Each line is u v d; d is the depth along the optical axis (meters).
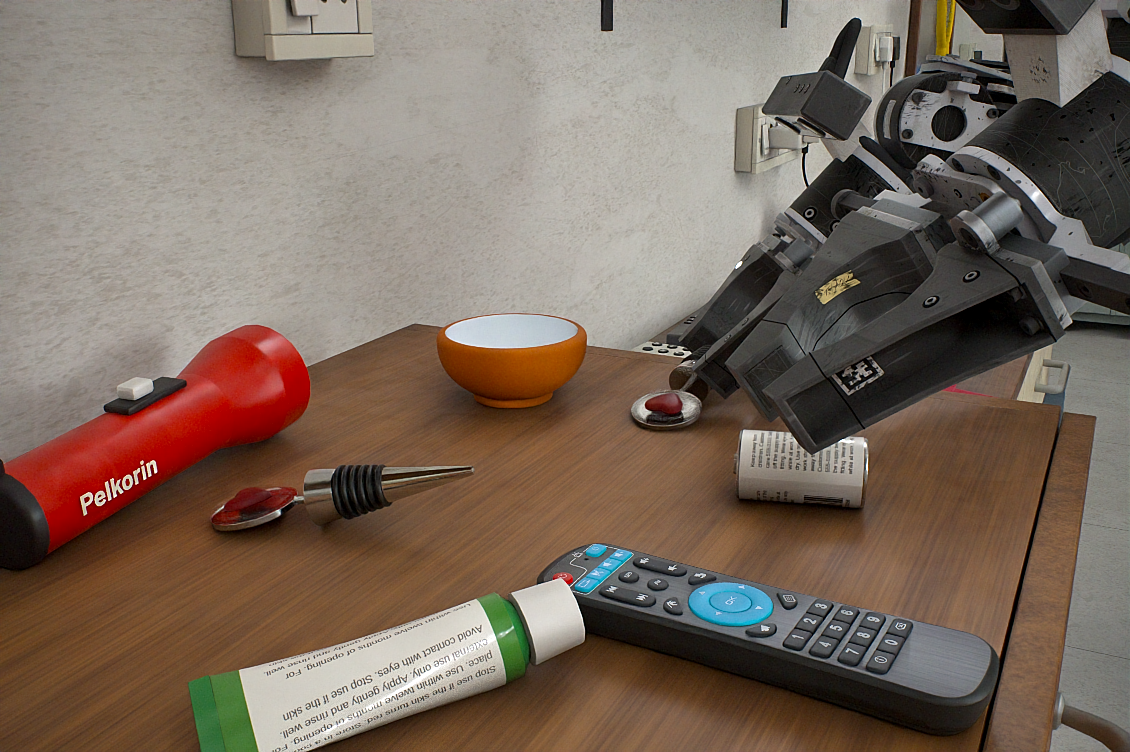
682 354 1.129
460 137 0.874
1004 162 0.355
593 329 1.143
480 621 0.365
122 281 0.596
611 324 1.183
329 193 0.740
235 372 0.564
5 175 0.526
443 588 0.447
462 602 0.436
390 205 0.802
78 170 0.562
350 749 0.347
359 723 0.346
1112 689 1.951
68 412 0.575
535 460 0.578
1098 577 2.345
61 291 0.562
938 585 0.446
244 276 0.678
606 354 0.763
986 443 0.596
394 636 0.366
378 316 0.807
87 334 0.580
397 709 0.351
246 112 0.662
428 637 0.362
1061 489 0.543
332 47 0.677
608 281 1.162
